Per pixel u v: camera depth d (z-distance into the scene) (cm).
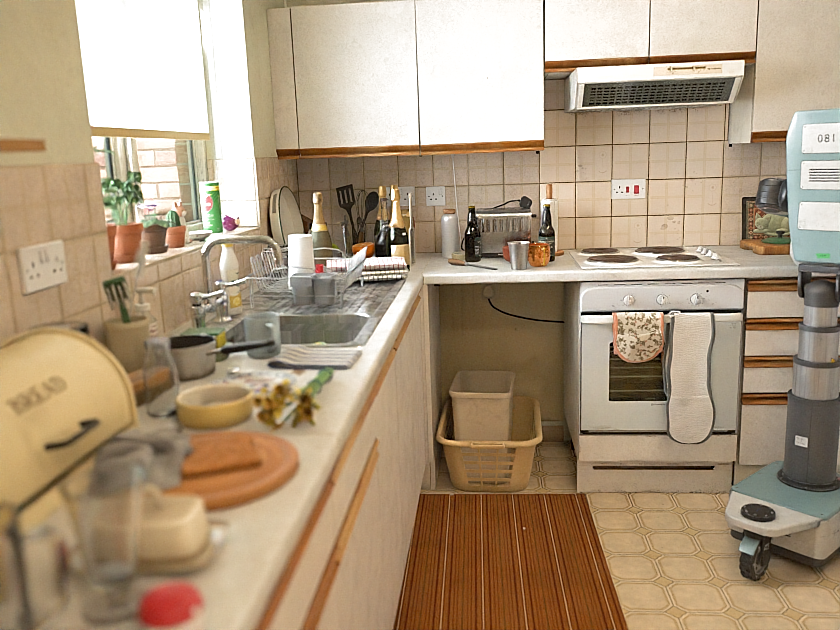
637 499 302.9
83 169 166.1
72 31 163.9
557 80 333.1
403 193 348.0
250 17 288.0
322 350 179.0
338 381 157.3
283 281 260.1
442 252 336.0
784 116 299.2
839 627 219.2
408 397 250.1
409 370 254.6
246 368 169.6
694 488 305.9
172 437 118.7
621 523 284.1
